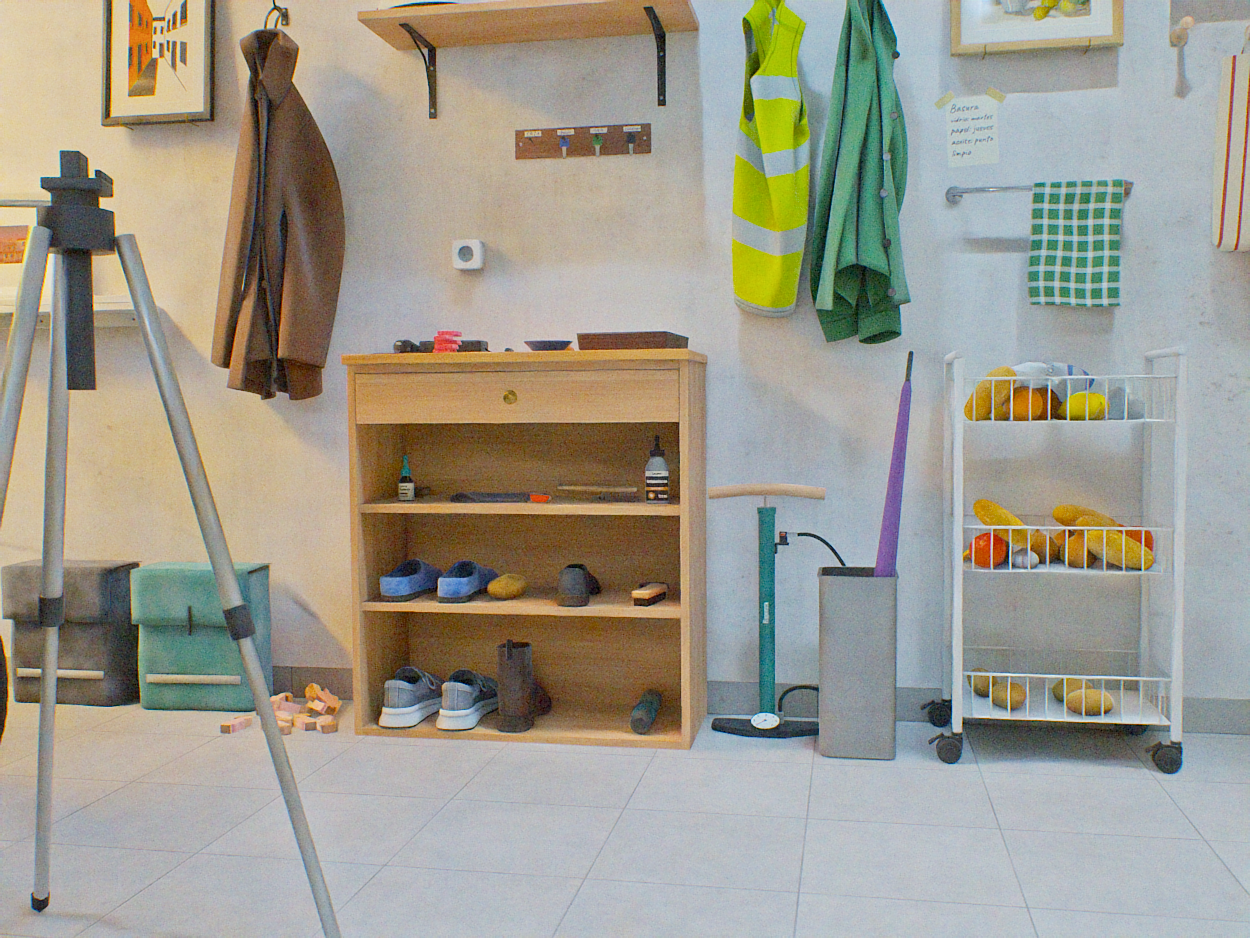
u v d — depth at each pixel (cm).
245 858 197.4
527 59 286.8
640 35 281.6
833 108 260.7
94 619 296.5
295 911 176.4
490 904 178.3
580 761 249.6
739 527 283.7
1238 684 265.3
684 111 280.7
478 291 292.2
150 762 251.5
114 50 303.4
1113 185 258.2
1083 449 268.6
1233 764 243.7
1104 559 239.6
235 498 307.0
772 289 265.7
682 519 254.3
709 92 279.4
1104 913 173.4
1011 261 269.2
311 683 289.9
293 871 191.7
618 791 230.0
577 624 291.3
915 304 273.5
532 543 292.3
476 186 290.8
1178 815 214.0
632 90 282.6
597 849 200.0
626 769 243.8
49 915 175.8
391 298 296.4
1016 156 267.7
